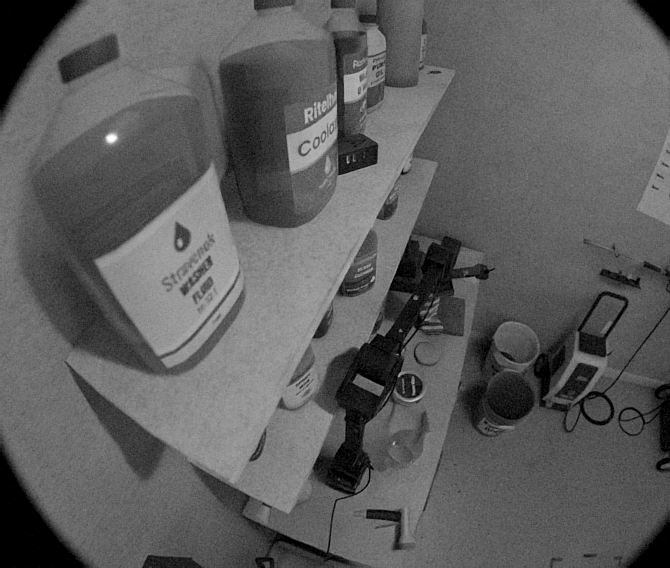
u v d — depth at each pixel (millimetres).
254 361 320
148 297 228
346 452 823
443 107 1378
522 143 1348
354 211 472
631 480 1542
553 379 1893
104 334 331
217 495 752
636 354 1872
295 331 344
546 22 922
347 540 851
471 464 1805
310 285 384
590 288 1709
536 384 2138
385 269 958
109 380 293
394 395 1152
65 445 297
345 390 652
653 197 1186
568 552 1315
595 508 1477
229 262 312
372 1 840
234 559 929
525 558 1351
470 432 1945
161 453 515
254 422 279
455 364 1274
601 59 917
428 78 951
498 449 1855
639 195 1224
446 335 1362
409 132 651
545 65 1058
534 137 1303
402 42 762
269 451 627
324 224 454
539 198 1496
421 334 1366
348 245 427
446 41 1154
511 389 1903
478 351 2335
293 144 360
